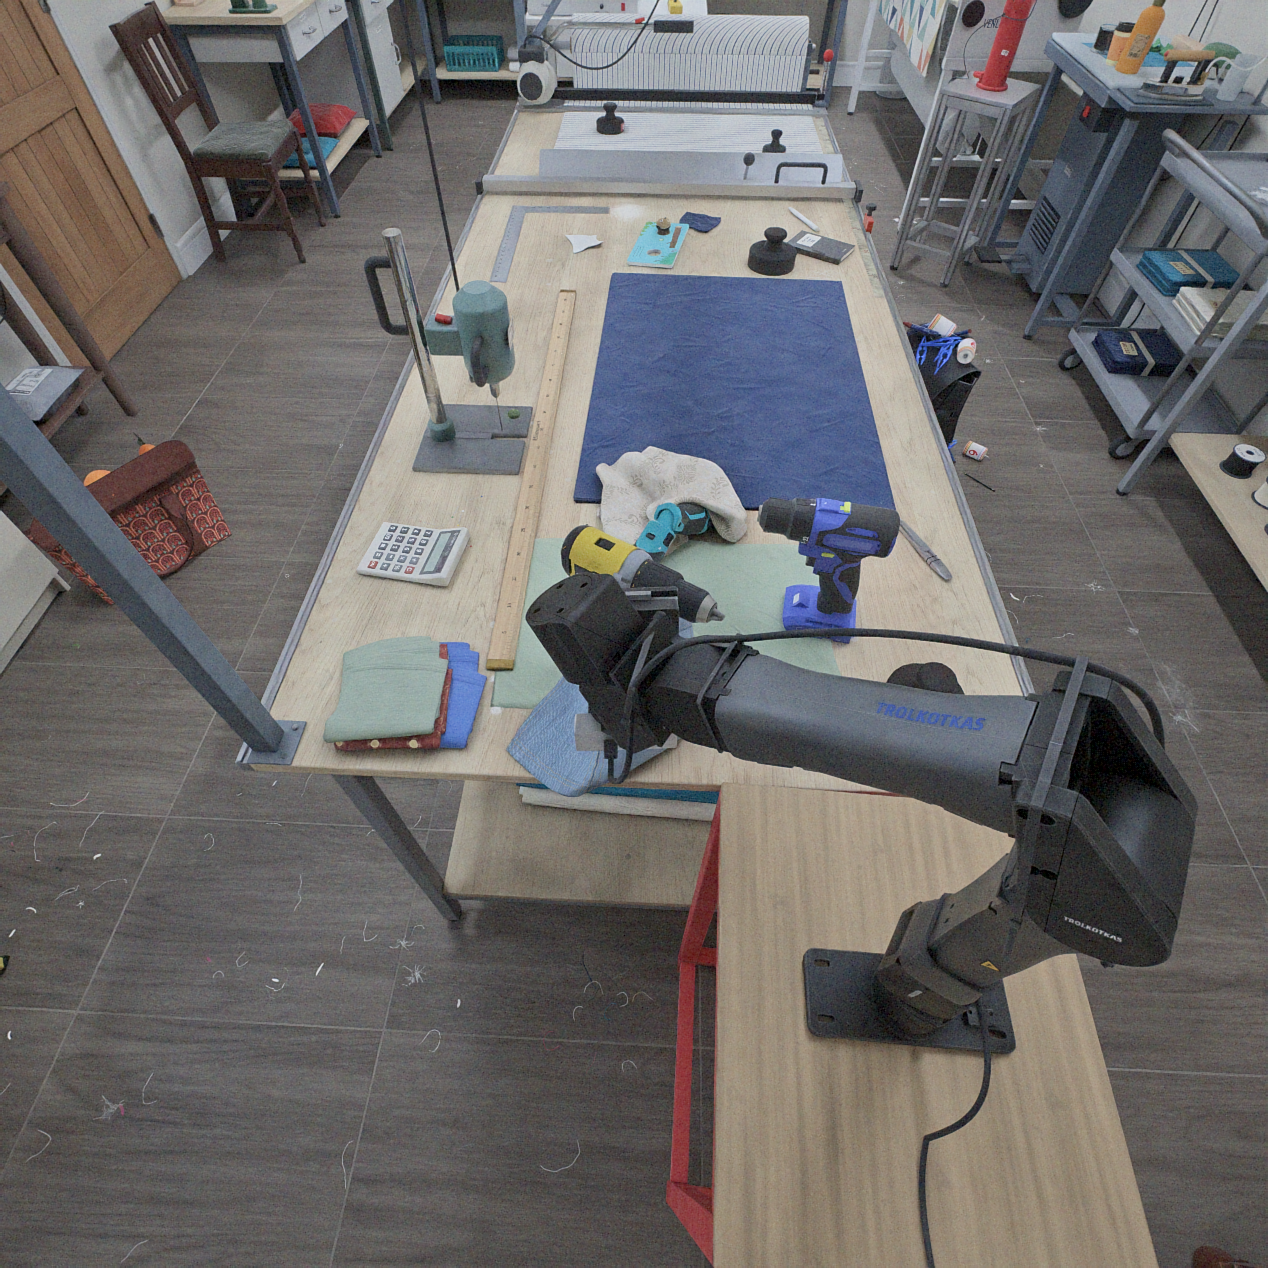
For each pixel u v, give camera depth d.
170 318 3.129
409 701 0.840
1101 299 3.214
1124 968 1.505
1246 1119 1.341
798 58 2.347
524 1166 1.300
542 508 1.102
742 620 0.965
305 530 2.313
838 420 1.227
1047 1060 0.626
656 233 1.674
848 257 1.612
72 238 2.708
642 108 2.203
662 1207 1.264
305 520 2.343
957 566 1.027
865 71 5.034
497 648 0.927
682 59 2.365
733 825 0.759
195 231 3.383
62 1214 1.254
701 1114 1.349
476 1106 1.356
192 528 2.200
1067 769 0.311
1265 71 2.376
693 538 1.062
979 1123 0.598
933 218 3.420
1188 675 1.966
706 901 1.054
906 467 1.162
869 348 1.380
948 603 0.985
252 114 3.832
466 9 4.874
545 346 1.383
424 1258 1.221
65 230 2.674
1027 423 2.665
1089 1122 0.598
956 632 0.953
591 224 1.715
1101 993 1.476
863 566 1.027
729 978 0.667
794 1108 0.605
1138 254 2.546
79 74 2.697
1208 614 2.099
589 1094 1.368
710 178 1.797
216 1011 1.455
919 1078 0.618
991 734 0.339
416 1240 1.235
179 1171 1.293
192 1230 1.242
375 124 4.225
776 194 1.783
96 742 1.836
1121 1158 0.583
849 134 4.509
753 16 2.328
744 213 1.754
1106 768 0.373
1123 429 2.644
